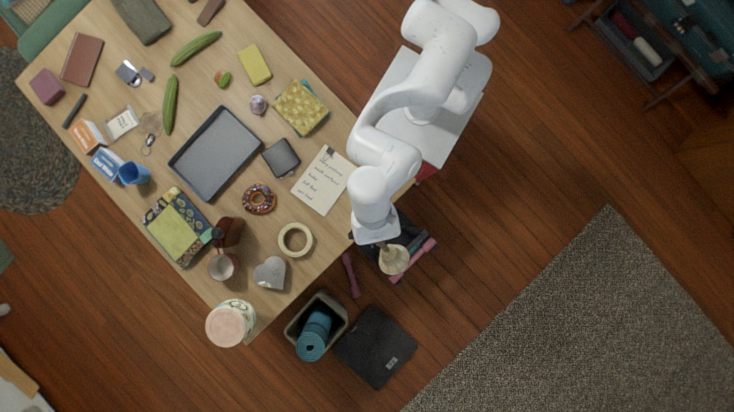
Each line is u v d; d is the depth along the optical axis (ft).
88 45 4.750
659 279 7.271
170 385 7.132
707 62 5.483
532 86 7.317
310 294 7.197
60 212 7.160
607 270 7.259
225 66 4.816
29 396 6.488
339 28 7.289
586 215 7.288
